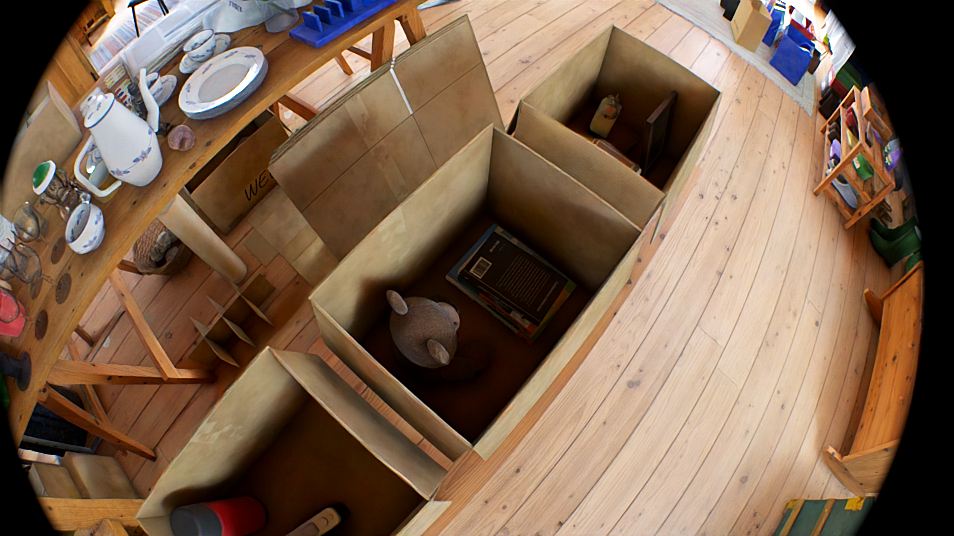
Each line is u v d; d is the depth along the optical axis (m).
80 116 0.751
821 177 1.587
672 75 0.806
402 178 1.183
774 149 1.626
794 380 1.234
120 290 1.098
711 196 1.505
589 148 0.677
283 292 1.370
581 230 0.728
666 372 1.268
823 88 1.859
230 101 0.652
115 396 1.223
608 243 0.697
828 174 1.442
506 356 0.837
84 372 0.698
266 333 1.321
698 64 1.821
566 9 1.939
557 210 0.736
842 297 1.348
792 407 1.198
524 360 0.834
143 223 0.618
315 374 0.600
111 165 0.533
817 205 1.519
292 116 1.647
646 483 1.146
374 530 0.718
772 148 1.628
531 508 1.135
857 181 1.244
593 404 1.240
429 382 0.738
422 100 1.102
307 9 0.806
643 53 0.814
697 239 1.435
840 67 1.423
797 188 1.547
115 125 0.488
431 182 0.642
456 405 0.805
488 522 1.122
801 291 1.360
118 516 0.458
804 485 1.081
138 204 0.621
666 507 1.113
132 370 0.890
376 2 0.767
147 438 1.177
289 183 0.937
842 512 0.721
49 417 0.936
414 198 0.634
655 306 1.346
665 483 1.142
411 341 0.615
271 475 0.750
